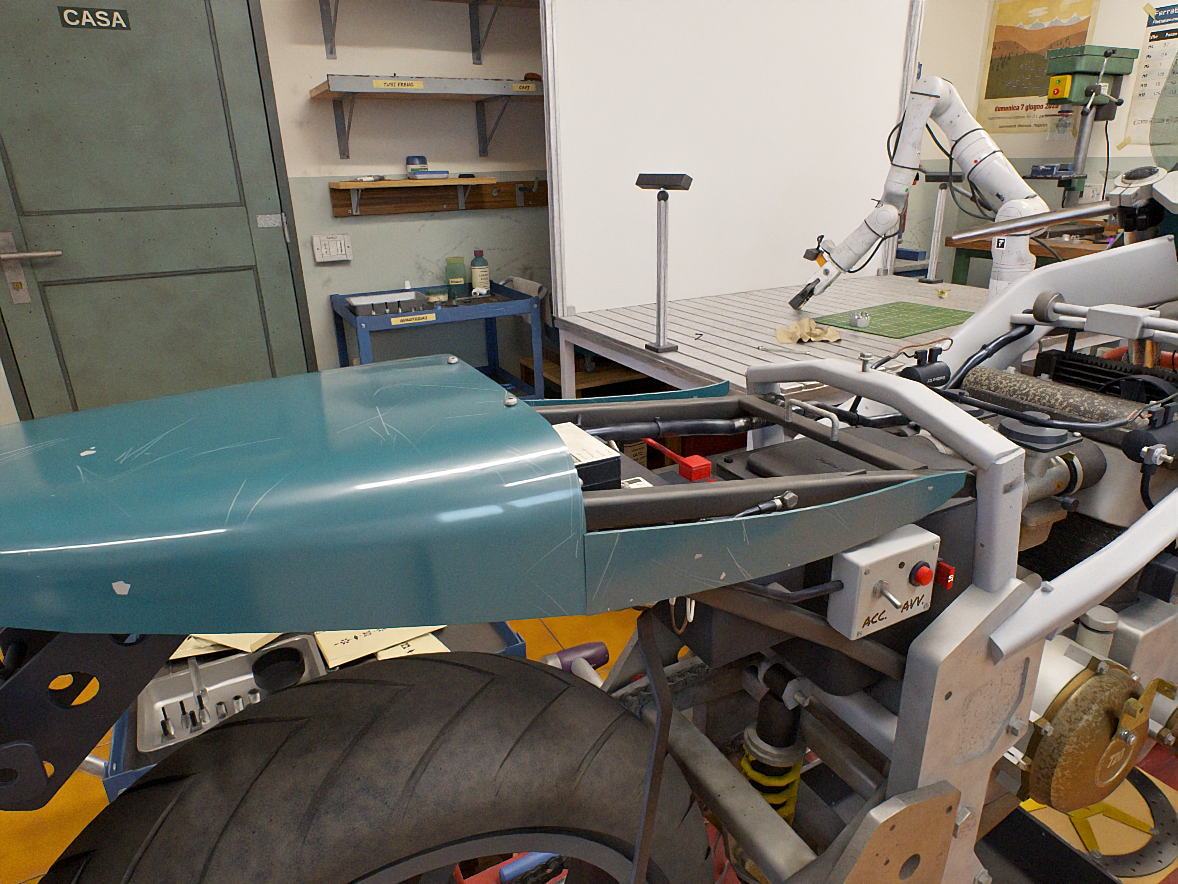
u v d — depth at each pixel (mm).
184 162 2182
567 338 2197
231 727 543
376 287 2538
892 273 2840
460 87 2142
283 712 543
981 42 3513
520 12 2488
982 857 1142
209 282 2307
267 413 458
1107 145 3031
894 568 575
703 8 2163
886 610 587
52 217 2066
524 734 564
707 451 2857
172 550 340
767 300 2396
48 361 2163
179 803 490
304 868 466
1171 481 828
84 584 333
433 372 541
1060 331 1193
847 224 2692
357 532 366
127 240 2165
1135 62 2977
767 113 2380
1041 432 754
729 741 993
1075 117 3213
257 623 360
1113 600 850
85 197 2096
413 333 2647
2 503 344
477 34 2439
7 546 326
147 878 458
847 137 2570
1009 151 3498
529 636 2039
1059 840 1065
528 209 2709
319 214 2384
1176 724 878
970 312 2138
